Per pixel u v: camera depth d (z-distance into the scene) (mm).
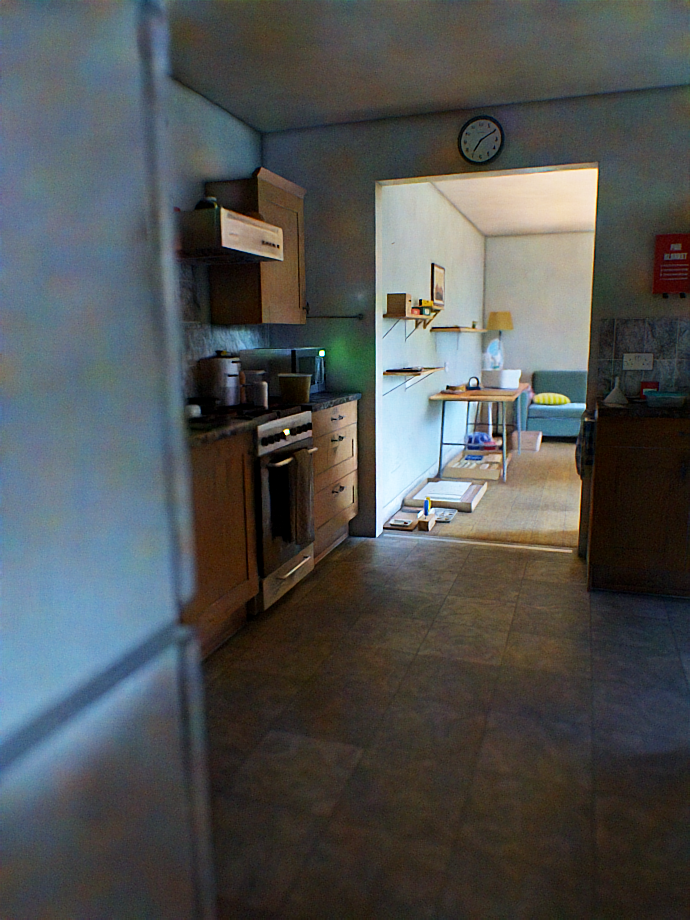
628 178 3434
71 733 907
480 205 6355
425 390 5605
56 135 825
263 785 1907
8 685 799
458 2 2447
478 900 1502
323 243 4029
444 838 1694
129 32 943
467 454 7009
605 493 3186
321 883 1557
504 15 2550
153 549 1067
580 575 3542
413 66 3039
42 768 858
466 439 7206
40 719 852
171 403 1093
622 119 3394
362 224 3931
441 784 1902
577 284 8093
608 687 2412
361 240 3950
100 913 982
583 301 8105
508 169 3615
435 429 6075
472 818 1764
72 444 883
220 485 2604
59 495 865
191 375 3432
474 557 3854
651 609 3090
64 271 852
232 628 2881
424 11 2515
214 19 2558
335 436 3783
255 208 3388
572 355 8258
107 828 989
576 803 1813
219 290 3534
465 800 1834
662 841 1667
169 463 1105
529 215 6909
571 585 3403
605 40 2772
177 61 2946
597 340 3624
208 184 3447
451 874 1578
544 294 8237
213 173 3540
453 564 3741
